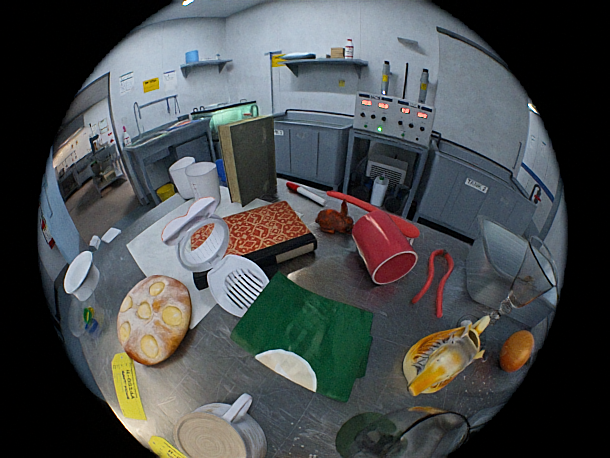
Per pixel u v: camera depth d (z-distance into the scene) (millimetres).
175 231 179
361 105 1250
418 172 1280
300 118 2189
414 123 1122
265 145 441
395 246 256
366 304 276
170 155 1972
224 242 280
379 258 262
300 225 364
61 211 840
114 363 161
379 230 286
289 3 1226
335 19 1251
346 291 295
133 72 1140
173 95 1849
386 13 943
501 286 198
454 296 271
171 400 152
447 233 1739
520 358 101
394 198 1563
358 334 227
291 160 1871
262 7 1352
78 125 2214
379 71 1504
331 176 1748
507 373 127
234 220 377
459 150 1430
